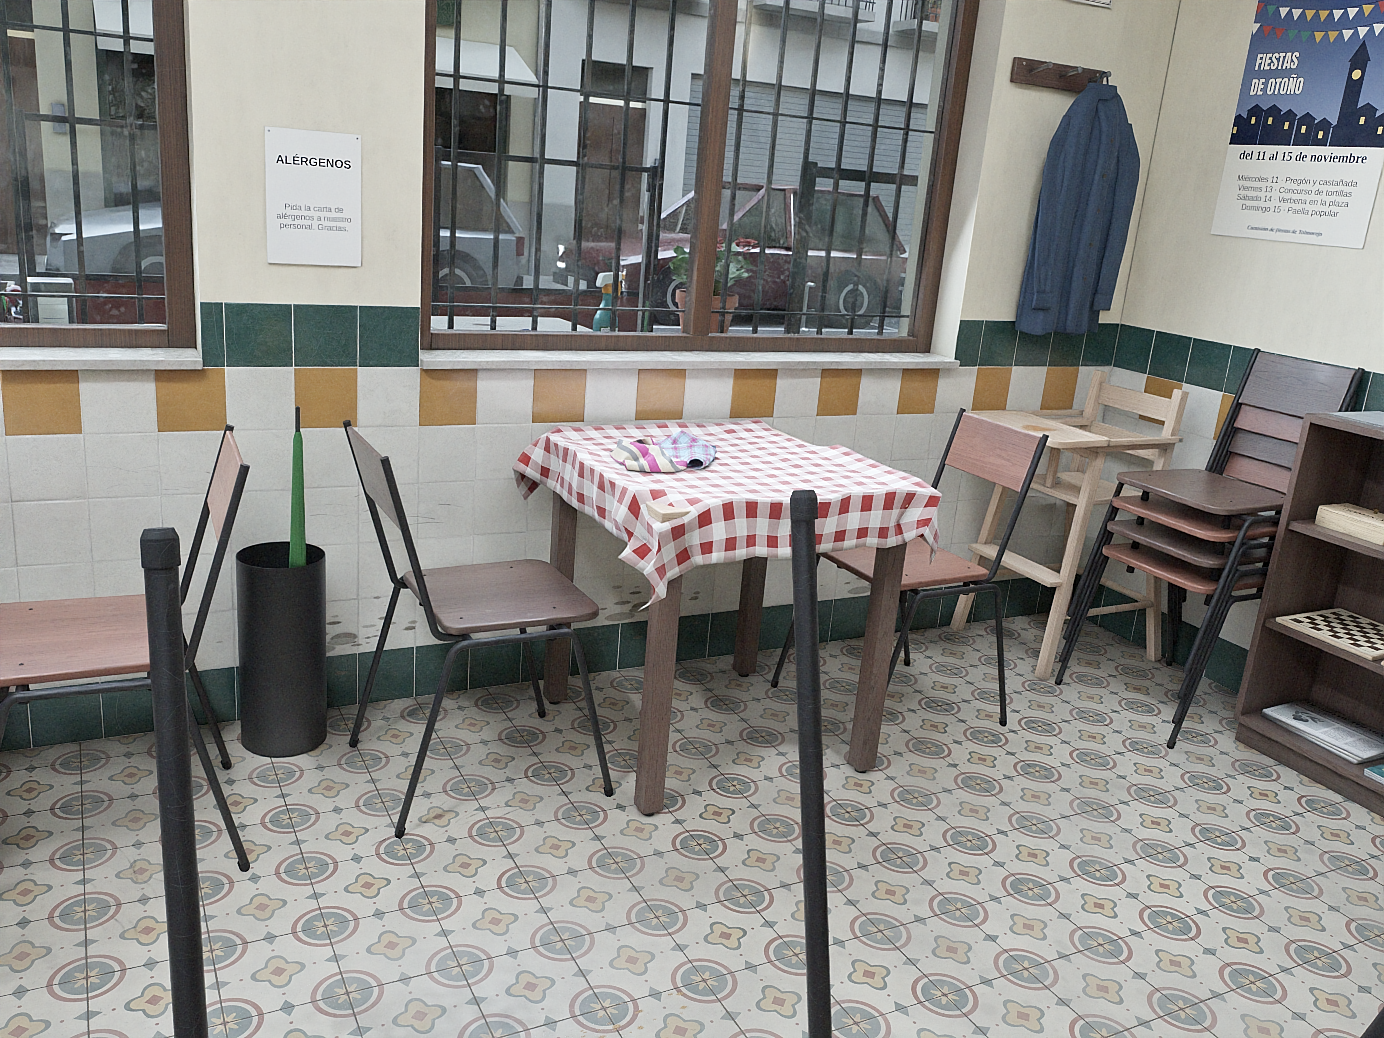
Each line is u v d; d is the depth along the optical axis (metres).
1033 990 2.171
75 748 2.724
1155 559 3.344
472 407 2.963
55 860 2.306
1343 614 3.215
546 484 2.935
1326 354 3.295
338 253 2.698
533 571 2.809
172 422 2.644
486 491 3.048
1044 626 4.052
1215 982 2.239
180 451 2.670
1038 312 3.620
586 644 3.326
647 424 3.128
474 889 2.328
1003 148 3.503
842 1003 2.093
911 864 2.545
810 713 0.848
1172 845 2.713
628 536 2.485
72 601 2.401
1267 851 2.722
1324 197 3.267
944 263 3.663
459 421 2.958
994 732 3.211
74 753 2.702
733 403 3.320
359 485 2.886
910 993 2.134
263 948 2.106
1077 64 3.540
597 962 2.145
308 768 2.724
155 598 0.643
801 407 3.432
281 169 2.590
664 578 2.436
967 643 3.837
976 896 2.449
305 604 2.683
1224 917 2.450
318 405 2.784
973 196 3.528
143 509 2.669
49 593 2.628
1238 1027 2.119
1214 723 3.389
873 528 2.628
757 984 2.123
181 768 0.651
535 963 2.128
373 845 2.445
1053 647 3.571
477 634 3.156
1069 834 2.722
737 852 2.534
